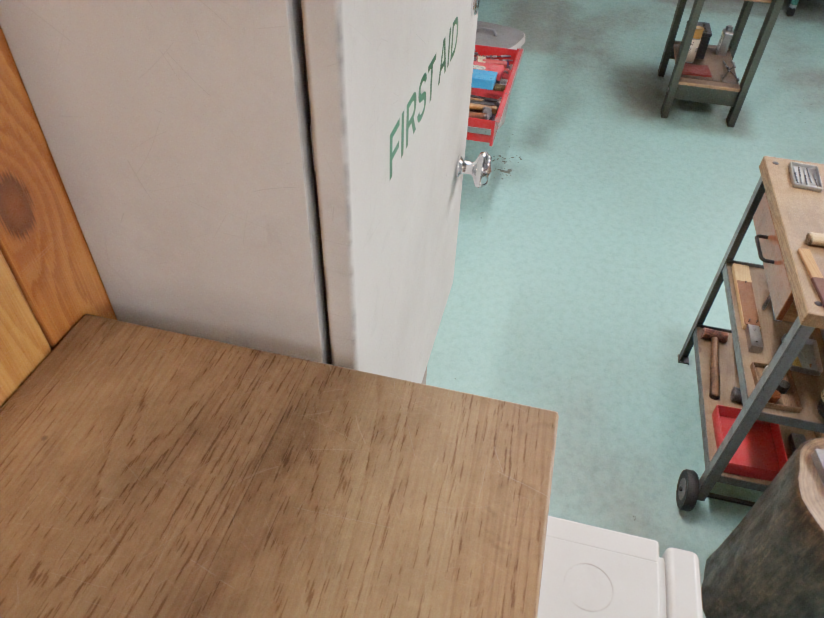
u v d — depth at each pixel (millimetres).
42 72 281
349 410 313
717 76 3841
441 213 575
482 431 306
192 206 313
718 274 2180
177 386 321
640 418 2272
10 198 295
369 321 373
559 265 2871
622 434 2221
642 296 2737
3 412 307
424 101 407
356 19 251
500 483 287
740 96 3724
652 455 2162
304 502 277
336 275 321
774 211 1747
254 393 319
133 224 331
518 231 3045
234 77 260
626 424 2252
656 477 2101
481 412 315
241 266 332
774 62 4571
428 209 502
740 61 4567
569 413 2280
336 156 275
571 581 980
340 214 295
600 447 2180
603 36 4833
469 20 526
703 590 1823
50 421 304
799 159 3601
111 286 369
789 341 1521
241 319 360
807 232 1646
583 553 1012
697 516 2005
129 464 288
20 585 249
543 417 313
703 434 2030
